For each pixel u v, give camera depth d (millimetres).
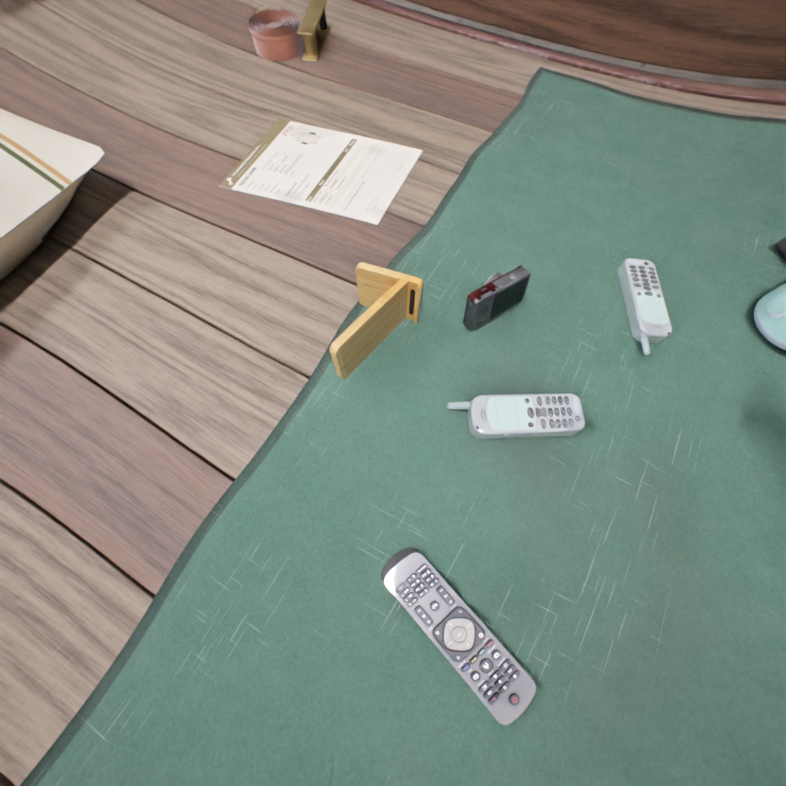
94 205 570
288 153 612
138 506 392
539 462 411
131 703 324
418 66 723
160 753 311
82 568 367
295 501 395
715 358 461
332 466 409
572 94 683
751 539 377
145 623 347
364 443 419
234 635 345
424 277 504
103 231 548
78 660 338
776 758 316
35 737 320
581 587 361
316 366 456
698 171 598
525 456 413
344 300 492
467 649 323
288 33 706
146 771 308
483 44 754
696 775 309
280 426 426
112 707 323
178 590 359
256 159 607
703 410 433
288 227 544
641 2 636
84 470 406
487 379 448
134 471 406
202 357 461
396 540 381
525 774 306
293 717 320
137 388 446
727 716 323
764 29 614
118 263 523
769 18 606
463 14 748
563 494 397
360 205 559
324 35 763
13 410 435
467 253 521
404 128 640
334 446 417
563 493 397
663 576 364
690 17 628
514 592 361
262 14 731
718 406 435
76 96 675
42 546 375
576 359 459
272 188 577
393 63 727
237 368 455
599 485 400
